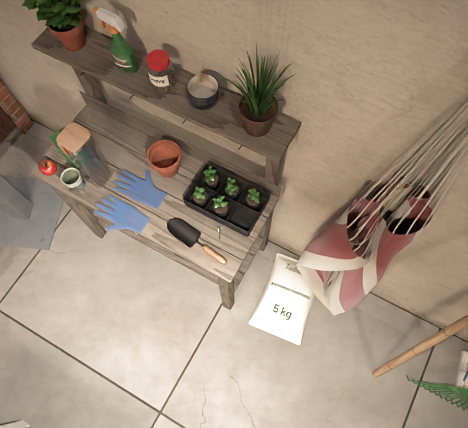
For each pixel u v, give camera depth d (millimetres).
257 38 1171
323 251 1533
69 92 2165
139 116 1985
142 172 1819
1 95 2530
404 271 1958
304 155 1553
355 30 989
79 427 2179
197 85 1398
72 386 2253
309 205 1877
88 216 2290
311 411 2187
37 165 1841
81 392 2241
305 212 1958
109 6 1387
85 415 2199
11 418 2200
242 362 2283
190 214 1742
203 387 2240
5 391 2250
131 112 1992
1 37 2016
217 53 1312
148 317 2382
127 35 1475
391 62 1014
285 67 1212
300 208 1949
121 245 2544
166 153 1795
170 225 1722
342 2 945
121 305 2409
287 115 1400
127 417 2192
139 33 1429
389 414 2176
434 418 2165
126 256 2518
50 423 2188
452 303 1989
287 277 2374
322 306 2387
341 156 1442
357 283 1665
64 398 2232
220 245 1689
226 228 1716
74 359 2306
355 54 1048
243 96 1294
